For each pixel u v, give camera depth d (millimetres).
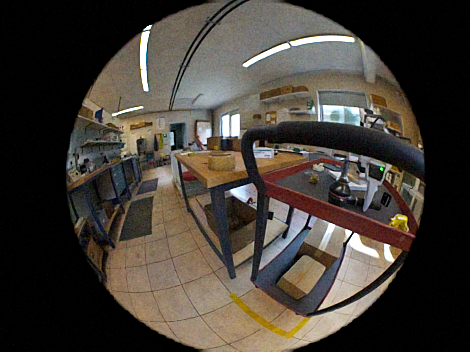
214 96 3628
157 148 4181
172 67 1237
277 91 2222
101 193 679
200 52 1043
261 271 530
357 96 1042
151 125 3717
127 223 872
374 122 91
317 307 189
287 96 2164
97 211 409
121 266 291
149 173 3325
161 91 2136
